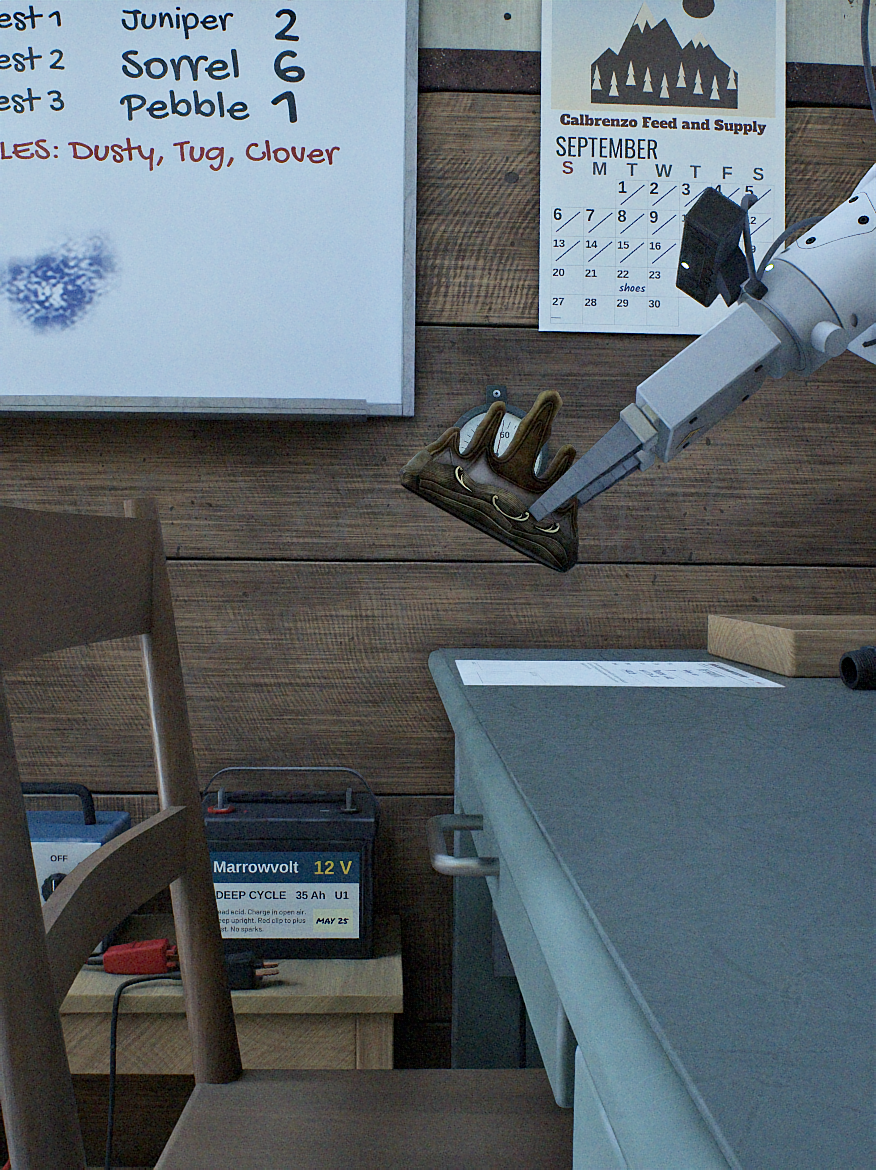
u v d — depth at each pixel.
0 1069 0.535
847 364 1.404
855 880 0.407
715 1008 0.292
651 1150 0.238
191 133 1.347
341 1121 0.808
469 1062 1.341
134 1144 1.399
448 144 1.373
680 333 1.385
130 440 1.369
